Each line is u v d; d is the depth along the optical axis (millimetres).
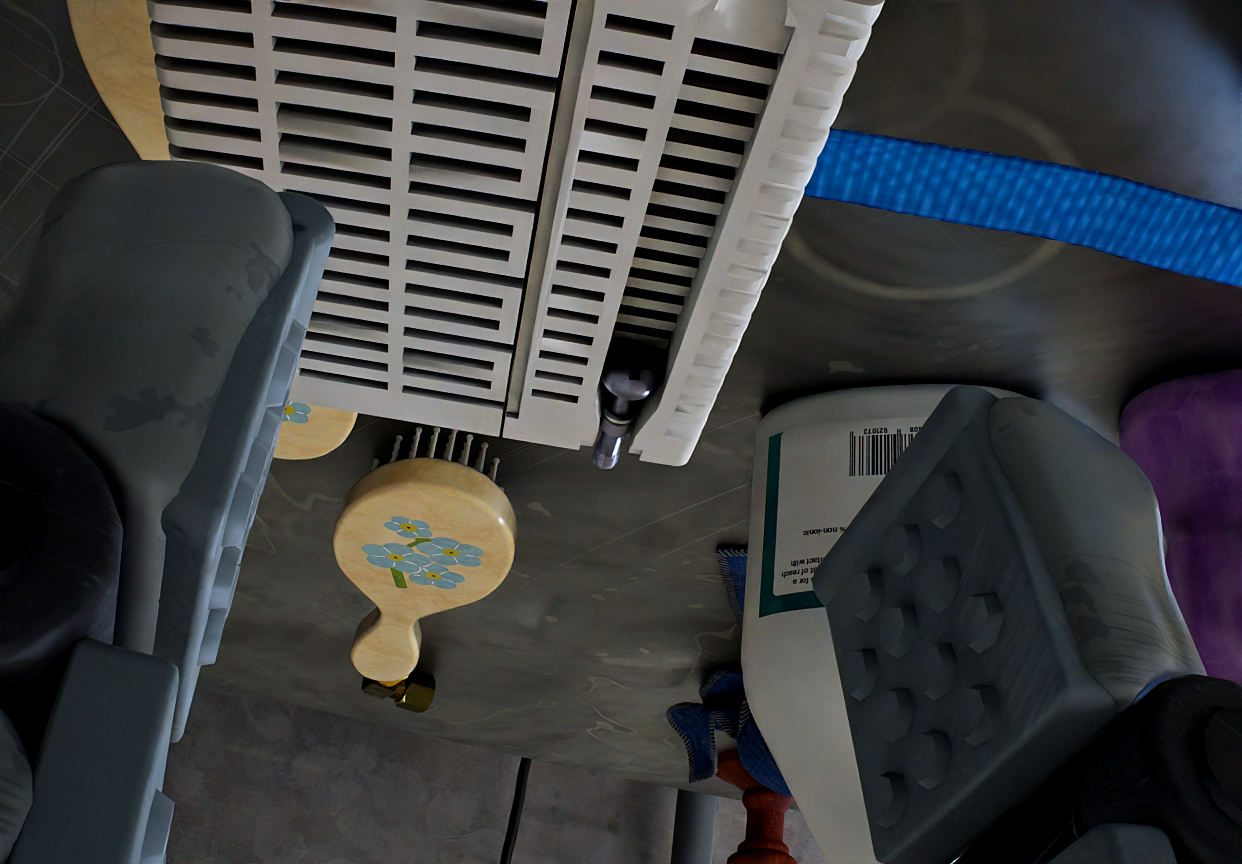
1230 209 252
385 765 1772
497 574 511
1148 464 406
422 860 1721
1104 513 60
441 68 125
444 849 1741
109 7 264
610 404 182
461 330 163
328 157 136
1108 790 51
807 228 362
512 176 138
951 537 63
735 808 1939
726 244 143
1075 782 54
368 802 1735
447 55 122
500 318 160
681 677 693
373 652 612
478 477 462
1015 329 392
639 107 125
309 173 140
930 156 255
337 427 421
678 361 164
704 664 672
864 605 69
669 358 171
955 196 265
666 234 153
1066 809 53
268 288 52
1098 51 290
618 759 848
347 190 141
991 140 322
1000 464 62
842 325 401
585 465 497
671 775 871
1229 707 53
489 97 126
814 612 384
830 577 74
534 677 719
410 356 170
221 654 757
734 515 520
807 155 129
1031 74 300
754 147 129
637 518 531
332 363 173
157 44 123
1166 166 320
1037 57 295
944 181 262
